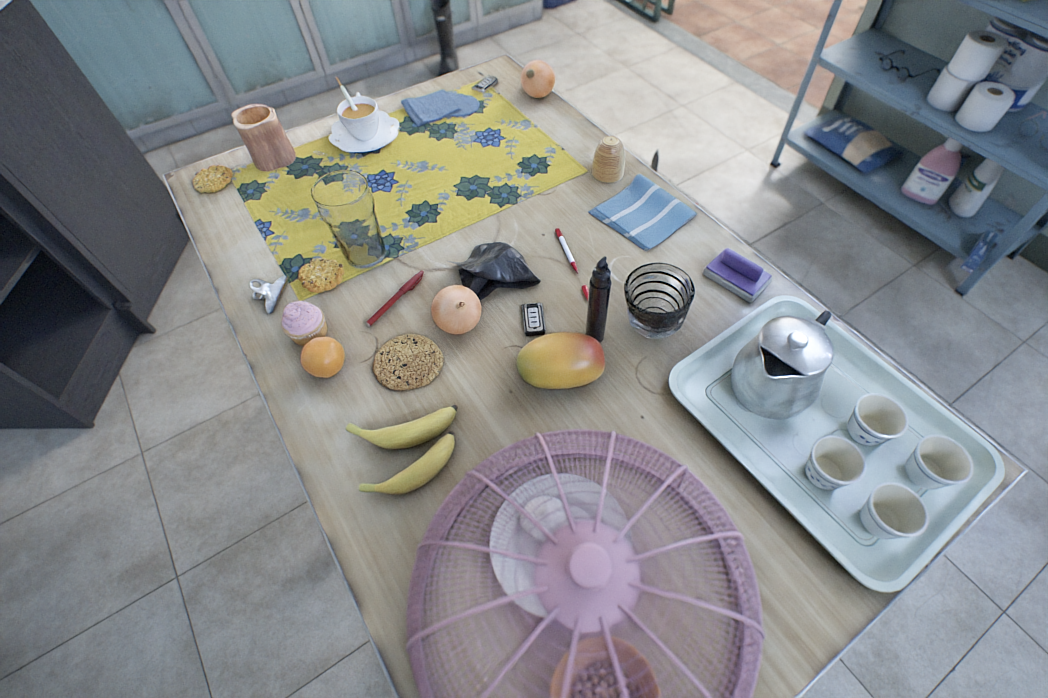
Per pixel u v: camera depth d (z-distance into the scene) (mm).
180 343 1768
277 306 893
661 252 955
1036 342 1748
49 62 1433
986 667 1244
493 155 1110
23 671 1254
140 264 1750
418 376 802
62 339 1596
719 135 2373
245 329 867
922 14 1854
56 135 1454
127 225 1696
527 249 961
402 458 742
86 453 1555
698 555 668
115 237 1650
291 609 1322
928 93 1739
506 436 759
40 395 1430
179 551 1401
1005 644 1270
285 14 2256
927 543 656
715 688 591
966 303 1839
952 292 1866
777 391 712
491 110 1198
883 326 1787
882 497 679
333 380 812
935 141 2012
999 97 1553
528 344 780
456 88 1249
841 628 622
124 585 1356
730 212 2097
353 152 1118
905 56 1866
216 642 1284
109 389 1661
